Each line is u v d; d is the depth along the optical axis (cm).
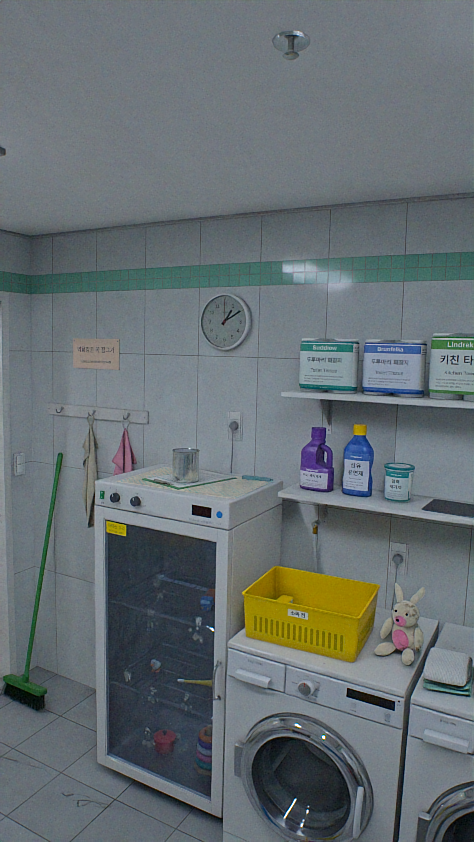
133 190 216.6
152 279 277.5
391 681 178.2
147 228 276.5
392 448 230.1
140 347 284.2
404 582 232.2
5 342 303.5
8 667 321.8
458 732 163.8
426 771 169.6
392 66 116.6
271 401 253.4
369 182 198.6
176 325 273.3
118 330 289.8
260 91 130.4
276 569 228.9
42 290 312.0
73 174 197.4
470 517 195.9
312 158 175.6
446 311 216.1
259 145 165.6
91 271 294.9
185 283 269.0
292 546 254.4
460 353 196.9
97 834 220.1
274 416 253.3
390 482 214.7
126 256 283.7
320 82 125.0
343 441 239.5
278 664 192.4
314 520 248.5
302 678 188.5
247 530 222.3
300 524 251.7
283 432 251.9
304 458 230.4
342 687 182.0
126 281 284.9
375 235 226.1
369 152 168.6
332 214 233.5
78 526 314.0
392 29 102.8
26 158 180.7
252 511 224.8
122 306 287.4
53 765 257.4
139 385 286.4
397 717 174.2
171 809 234.2
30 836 217.6
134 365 286.9
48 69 121.2
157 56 115.2
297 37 105.5
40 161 183.6
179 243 268.8
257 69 119.9
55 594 327.0
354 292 232.0
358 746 181.5
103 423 299.4
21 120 149.7
